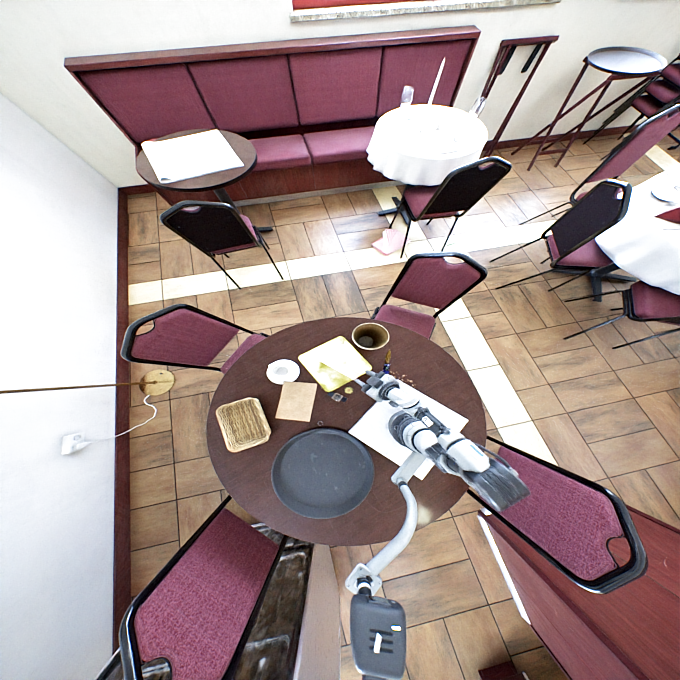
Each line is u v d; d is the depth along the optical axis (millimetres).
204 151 1303
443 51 1515
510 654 1124
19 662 813
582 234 1207
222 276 1869
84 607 1015
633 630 705
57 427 1125
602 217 1095
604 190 1085
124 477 1341
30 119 1499
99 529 1156
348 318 953
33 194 1367
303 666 632
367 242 2005
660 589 795
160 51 1321
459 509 1330
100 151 1780
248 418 807
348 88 1603
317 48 1381
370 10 1319
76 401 1239
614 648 671
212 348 1065
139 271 1879
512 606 1185
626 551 945
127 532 1264
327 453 774
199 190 1225
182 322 859
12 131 1367
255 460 768
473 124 1420
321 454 773
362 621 301
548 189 2254
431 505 728
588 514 647
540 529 709
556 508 710
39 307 1213
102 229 1776
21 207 1283
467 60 1581
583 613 765
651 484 1382
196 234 1151
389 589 1204
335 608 1039
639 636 689
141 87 1408
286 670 612
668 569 851
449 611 1176
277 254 1951
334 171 1933
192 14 1227
